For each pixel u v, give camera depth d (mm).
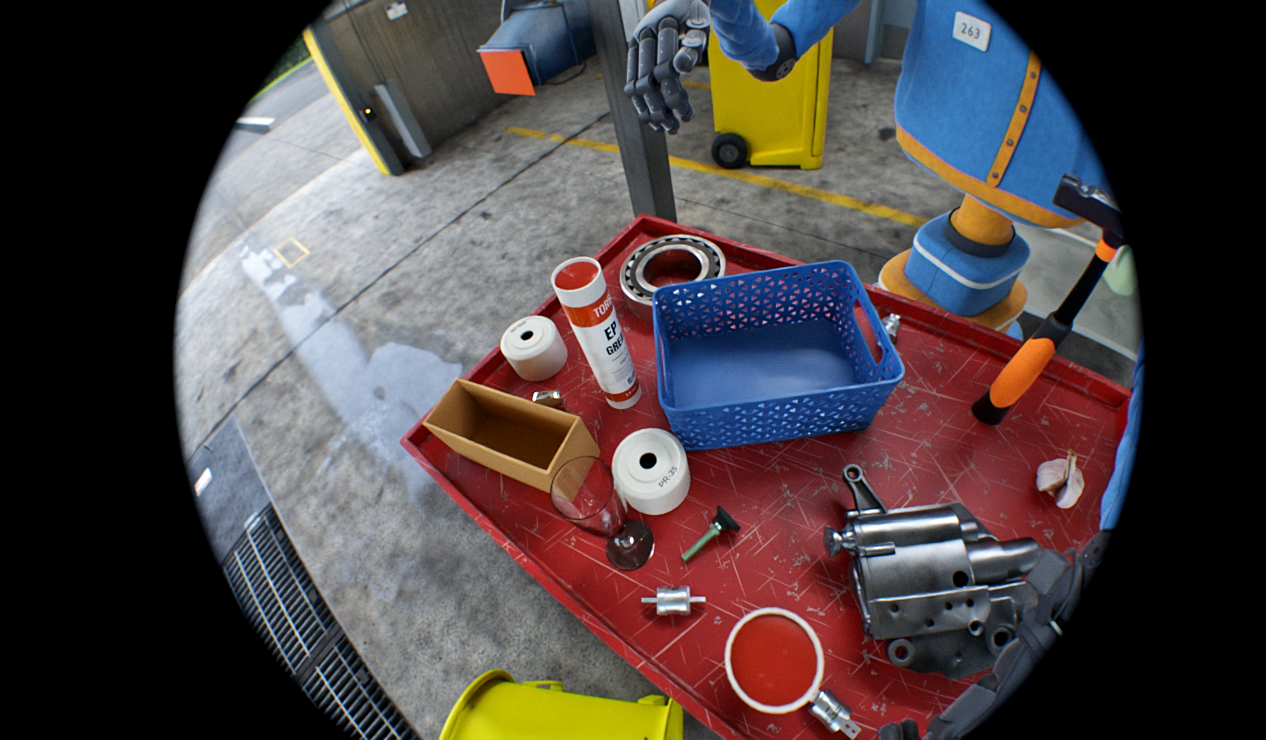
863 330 620
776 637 223
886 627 351
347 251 2492
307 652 1095
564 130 3006
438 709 987
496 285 2011
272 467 1555
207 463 1625
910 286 867
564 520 516
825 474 501
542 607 1125
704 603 438
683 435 511
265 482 1514
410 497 1390
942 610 346
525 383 657
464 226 2400
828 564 441
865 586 374
